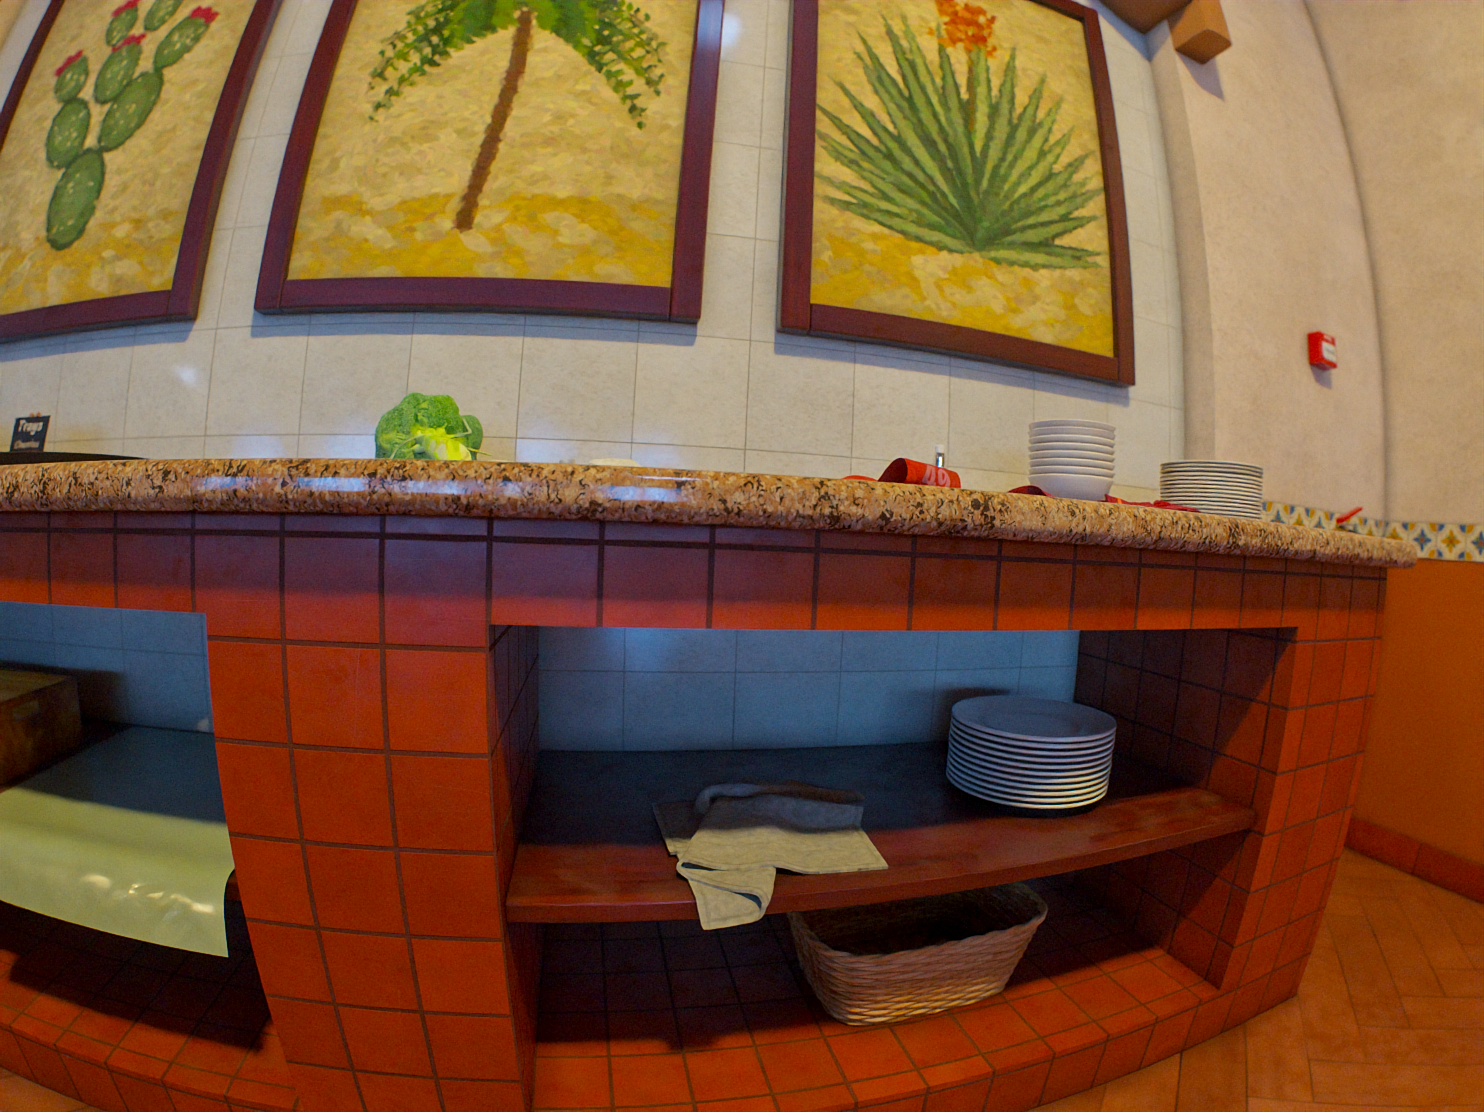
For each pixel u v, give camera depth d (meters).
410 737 0.619
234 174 0.971
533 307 1.100
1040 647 1.408
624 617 0.659
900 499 0.660
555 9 1.063
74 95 0.807
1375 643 0.944
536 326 1.139
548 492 0.586
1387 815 1.479
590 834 0.866
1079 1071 0.857
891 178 1.240
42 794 0.638
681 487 0.612
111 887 0.538
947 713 1.369
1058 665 1.423
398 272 1.054
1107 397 1.408
